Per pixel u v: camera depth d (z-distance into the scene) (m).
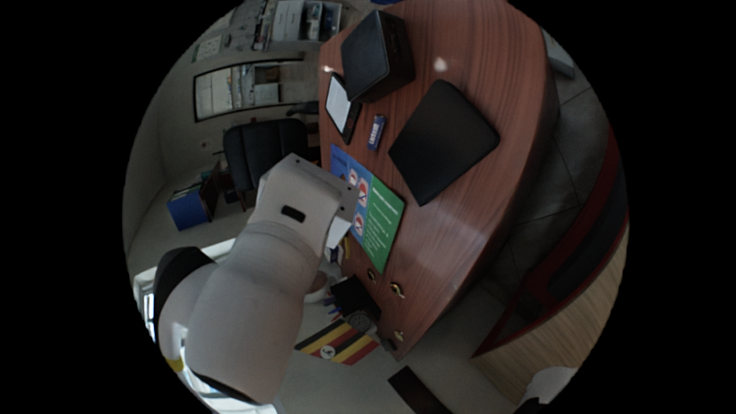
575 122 0.368
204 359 0.053
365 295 0.570
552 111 0.244
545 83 0.086
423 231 0.277
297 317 0.118
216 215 1.240
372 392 0.478
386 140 0.285
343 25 1.263
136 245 0.688
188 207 0.989
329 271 0.884
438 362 0.576
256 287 0.099
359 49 0.190
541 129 0.214
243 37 1.484
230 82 3.685
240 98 4.218
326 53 0.356
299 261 0.138
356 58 0.202
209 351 0.058
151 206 1.224
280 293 0.110
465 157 0.168
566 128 0.417
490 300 0.817
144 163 1.042
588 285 0.150
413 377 0.517
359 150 0.365
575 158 0.426
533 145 0.127
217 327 0.070
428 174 0.216
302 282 0.139
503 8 0.059
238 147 0.895
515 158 0.138
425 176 0.221
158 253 0.762
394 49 0.168
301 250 0.143
